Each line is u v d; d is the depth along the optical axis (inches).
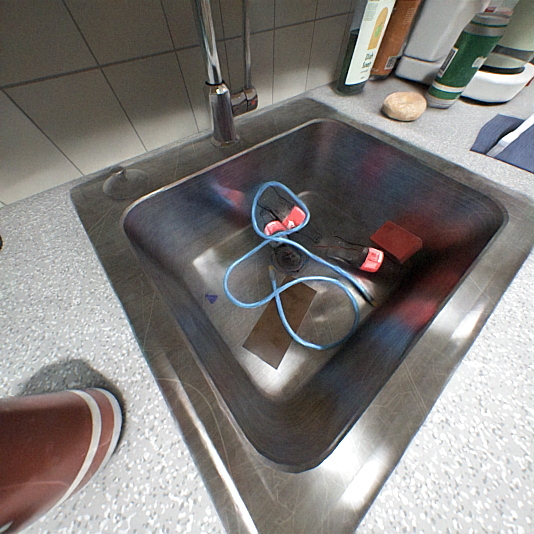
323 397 8.80
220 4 10.60
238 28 11.78
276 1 12.07
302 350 13.15
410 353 6.86
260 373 12.47
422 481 5.34
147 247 11.75
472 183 11.44
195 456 5.48
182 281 15.17
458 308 7.67
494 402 6.23
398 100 14.94
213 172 12.60
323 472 5.36
